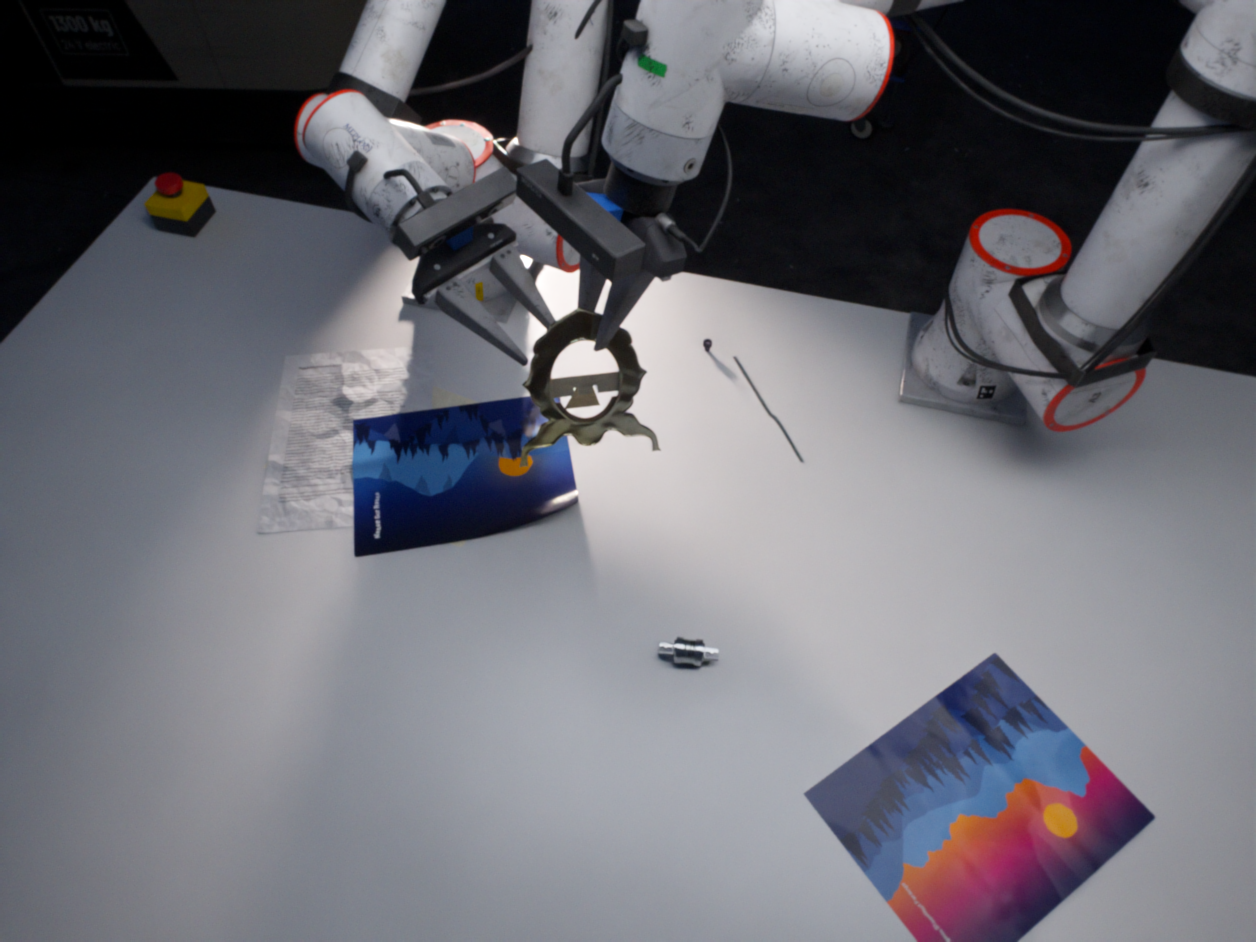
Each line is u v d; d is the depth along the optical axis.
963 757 0.942
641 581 1.067
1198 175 0.791
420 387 1.246
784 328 1.305
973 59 3.372
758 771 0.936
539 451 1.178
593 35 1.042
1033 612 1.038
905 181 2.954
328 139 0.867
